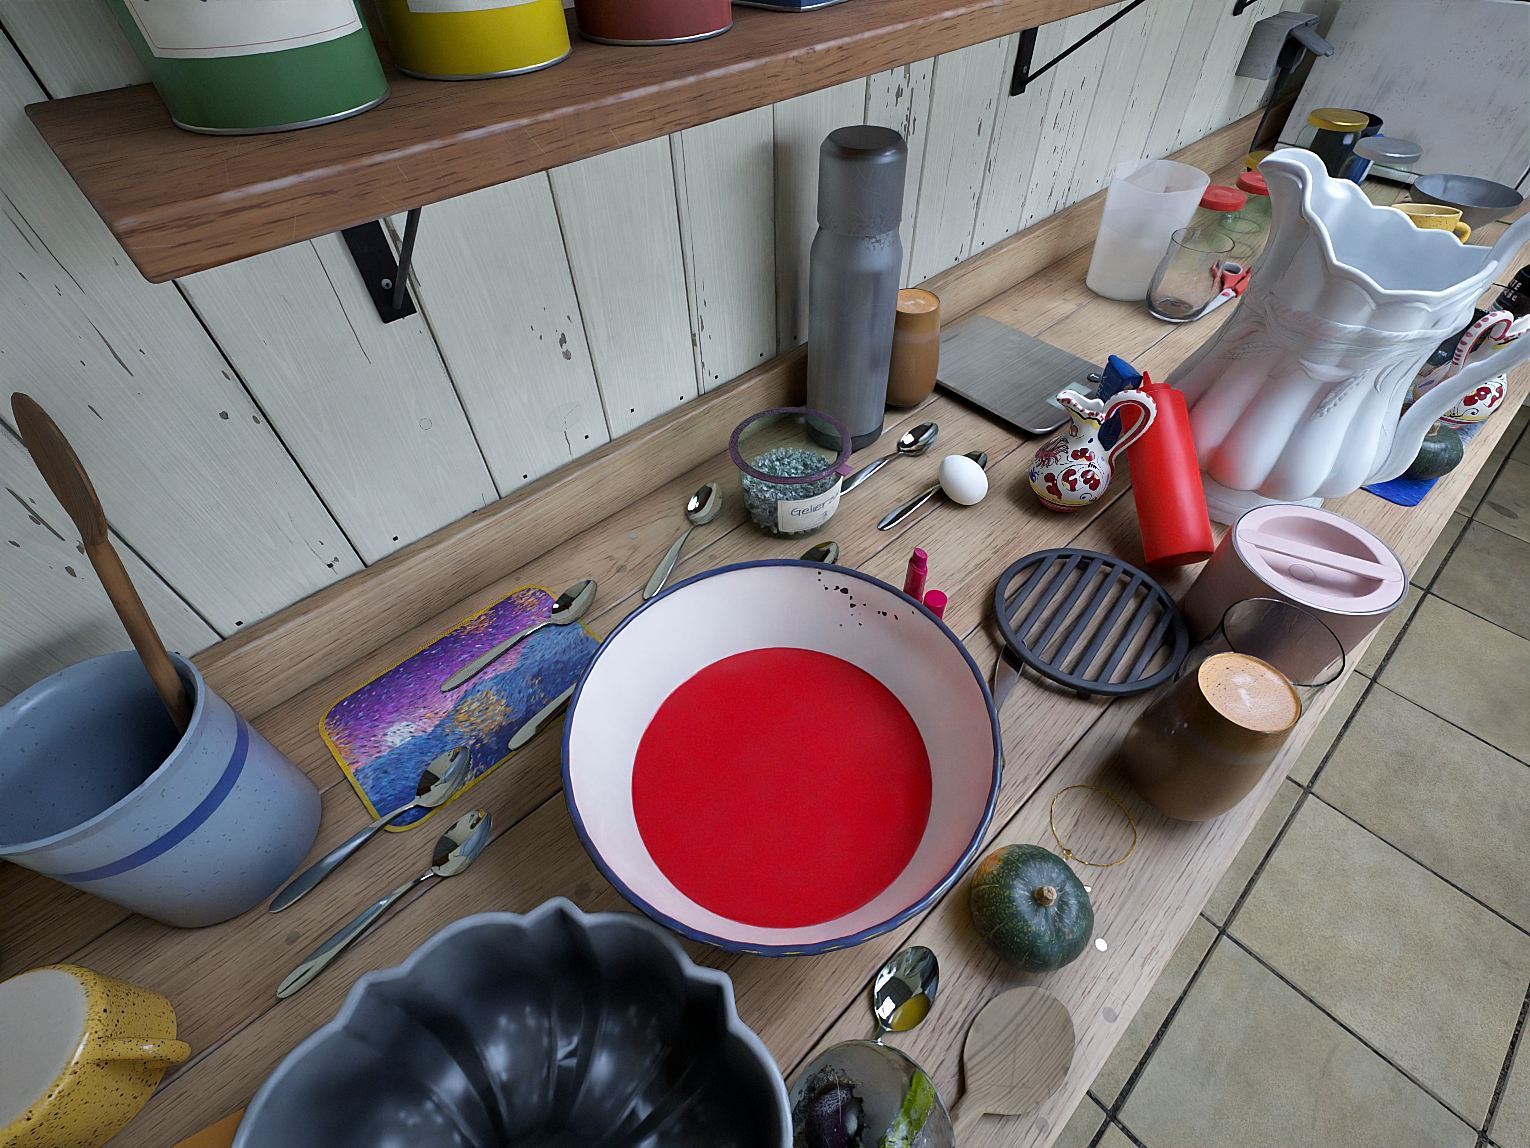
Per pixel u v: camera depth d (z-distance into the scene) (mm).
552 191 524
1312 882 1322
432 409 549
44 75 330
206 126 287
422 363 524
